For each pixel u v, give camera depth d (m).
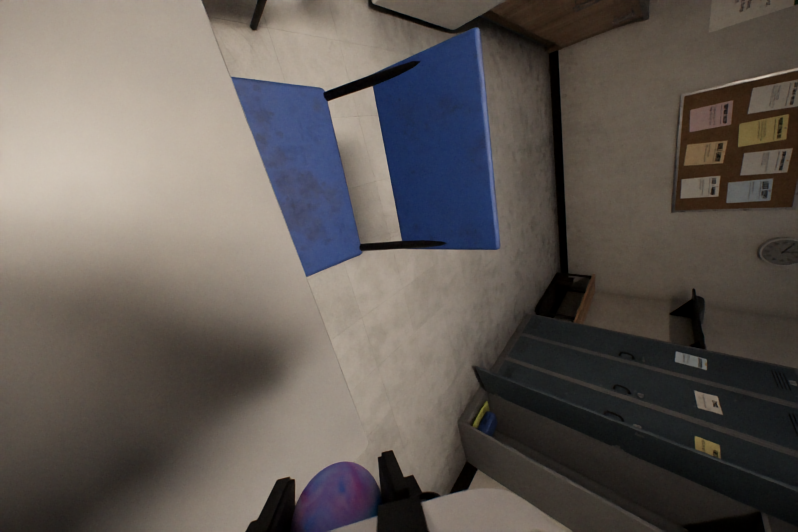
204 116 0.244
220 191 0.256
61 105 0.186
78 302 0.195
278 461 0.309
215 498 0.264
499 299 2.515
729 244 2.899
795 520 1.205
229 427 0.270
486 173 0.513
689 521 1.555
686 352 2.169
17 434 0.179
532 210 3.074
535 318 2.952
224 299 0.262
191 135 0.238
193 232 0.242
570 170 3.571
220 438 0.265
